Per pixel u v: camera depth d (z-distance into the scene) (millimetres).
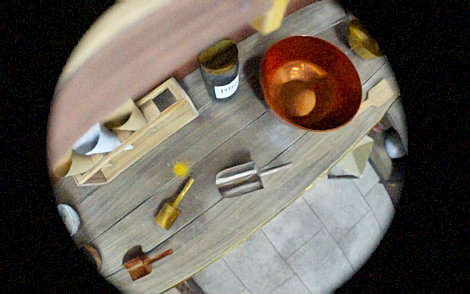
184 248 386
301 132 426
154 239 391
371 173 1232
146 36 67
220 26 91
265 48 469
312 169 410
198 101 446
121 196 409
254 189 383
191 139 429
